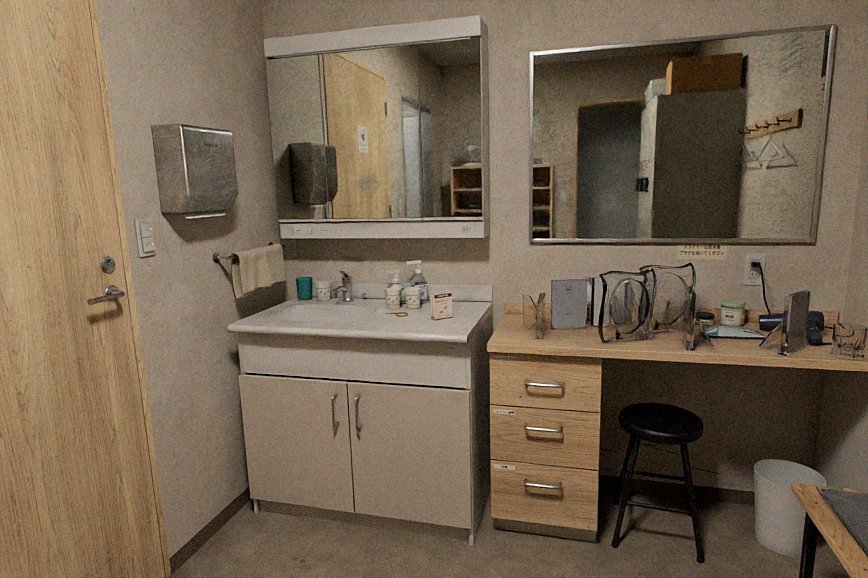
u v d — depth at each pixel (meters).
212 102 2.023
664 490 2.244
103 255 1.567
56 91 1.417
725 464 2.164
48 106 1.397
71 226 1.467
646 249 2.093
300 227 2.303
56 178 1.422
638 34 1.966
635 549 1.926
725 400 2.119
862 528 1.319
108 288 1.580
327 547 1.984
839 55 1.822
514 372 1.880
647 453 2.237
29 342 1.362
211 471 2.062
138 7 1.680
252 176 2.277
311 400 2.011
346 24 2.235
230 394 2.165
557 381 1.846
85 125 1.502
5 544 1.315
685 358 1.697
